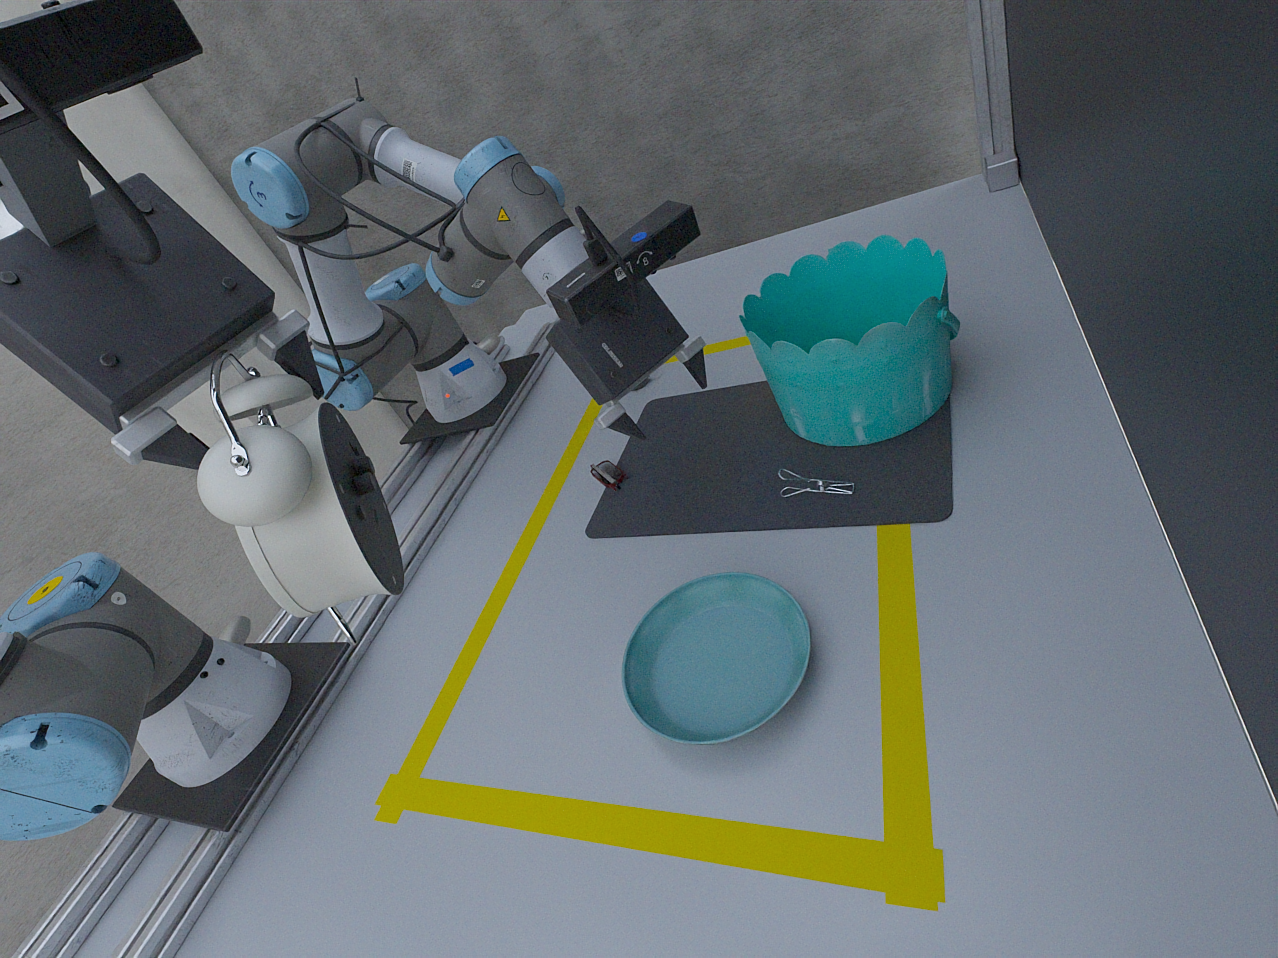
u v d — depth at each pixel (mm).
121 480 1505
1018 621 434
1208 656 374
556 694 548
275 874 528
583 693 538
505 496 820
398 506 917
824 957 343
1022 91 756
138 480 1535
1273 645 292
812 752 425
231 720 592
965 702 410
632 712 474
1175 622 395
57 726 414
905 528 529
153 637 540
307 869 519
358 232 1484
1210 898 301
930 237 871
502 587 685
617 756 481
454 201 704
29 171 260
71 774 420
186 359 315
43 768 411
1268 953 281
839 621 490
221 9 1226
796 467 633
